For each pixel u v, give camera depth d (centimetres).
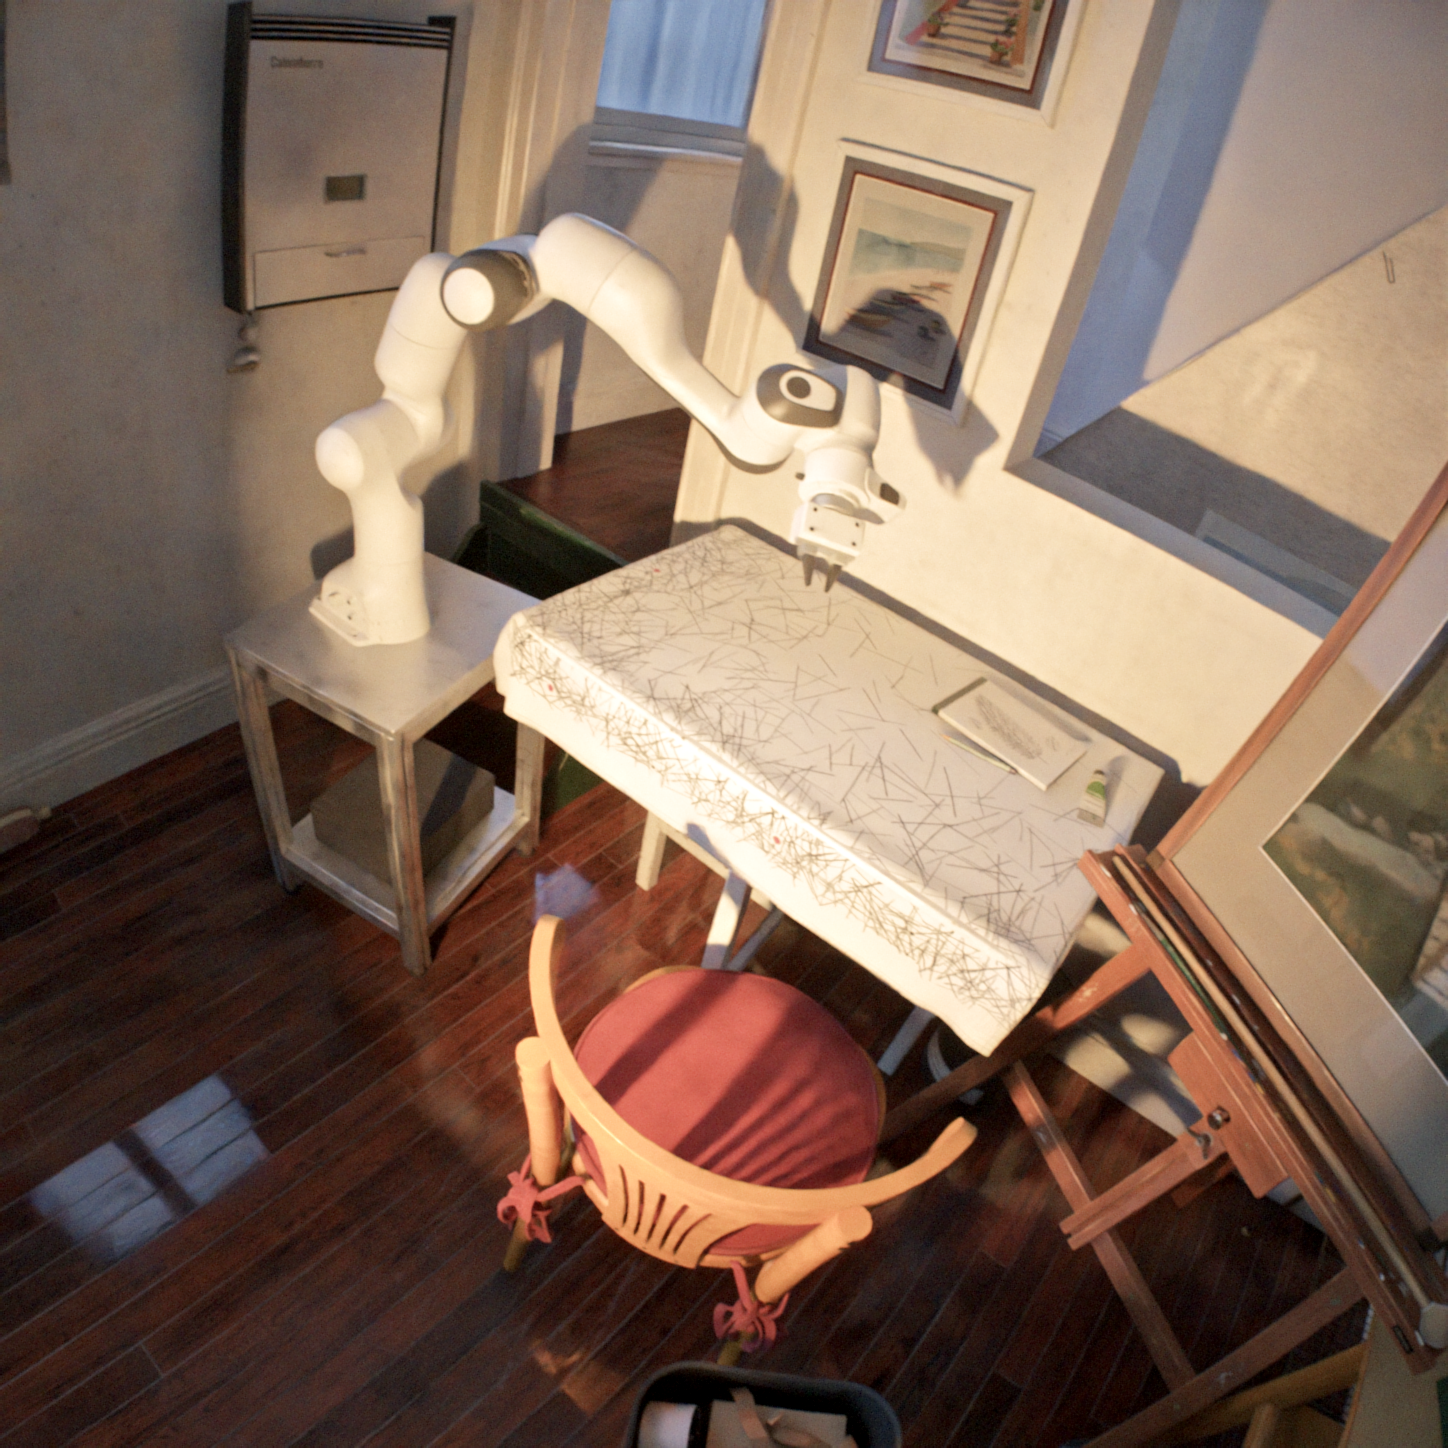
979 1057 126.2
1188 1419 84.0
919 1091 160.5
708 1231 78.4
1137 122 105.5
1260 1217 143.6
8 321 115.1
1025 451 139.9
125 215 122.5
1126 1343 121.7
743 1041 108.4
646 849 182.5
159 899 157.7
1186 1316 126.1
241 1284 106.1
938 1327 122.7
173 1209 111.9
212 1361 95.2
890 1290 127.3
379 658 132.0
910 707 128.2
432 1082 143.3
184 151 124.3
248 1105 130.3
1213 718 126.8
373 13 134.9
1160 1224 141.6
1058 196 110.0
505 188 171.8
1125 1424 87.6
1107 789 121.5
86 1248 101.5
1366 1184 68.2
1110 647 134.0
